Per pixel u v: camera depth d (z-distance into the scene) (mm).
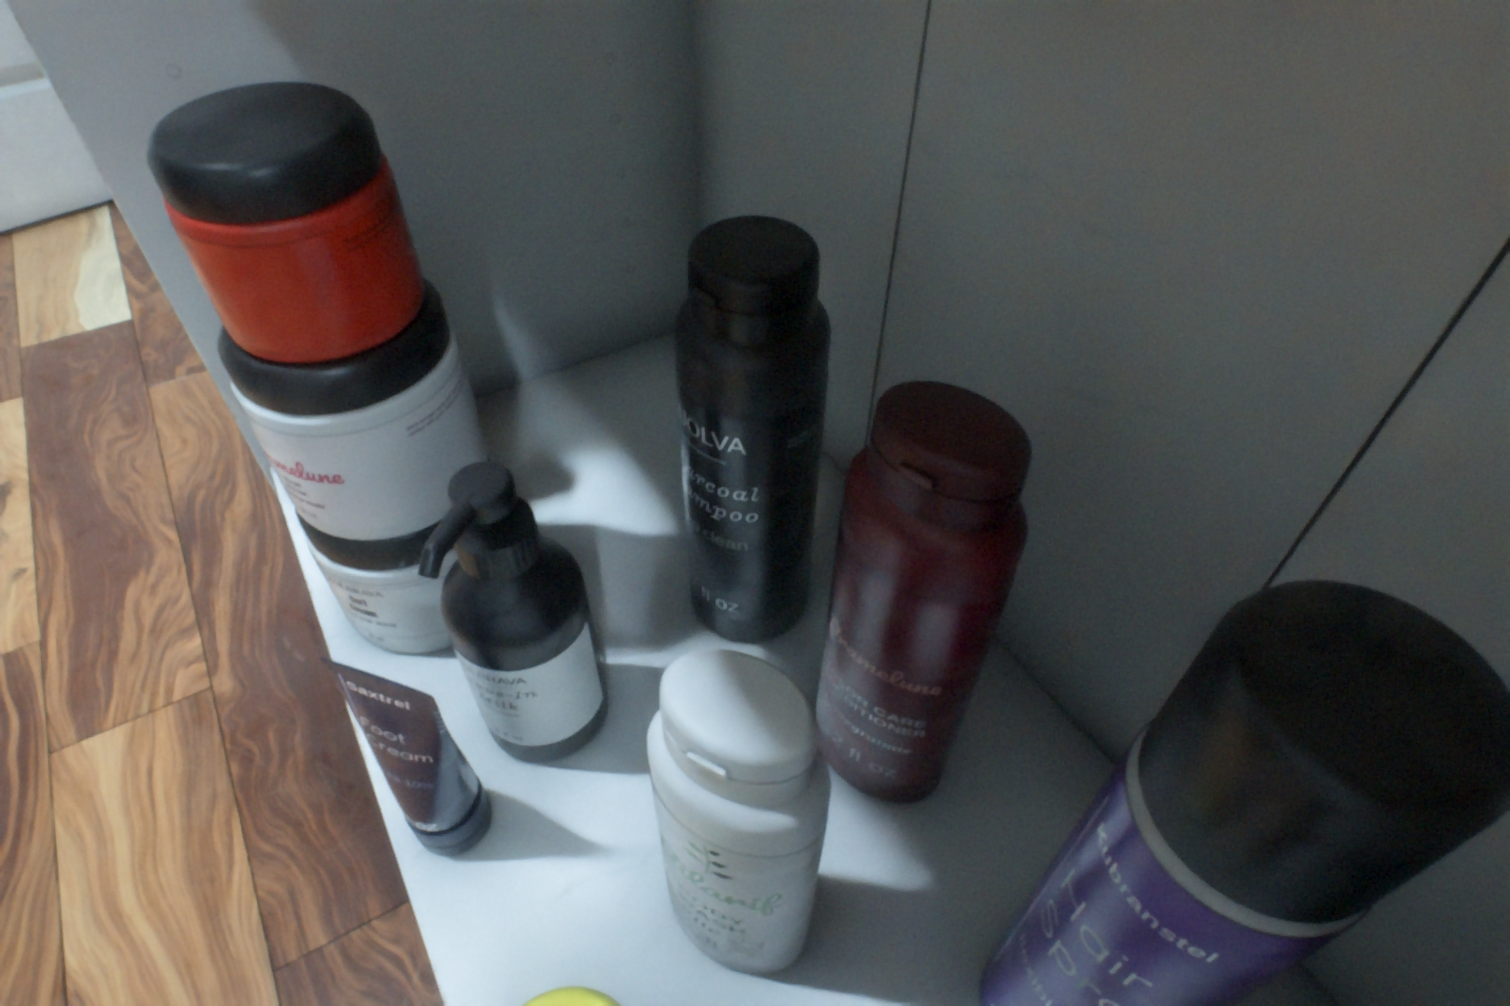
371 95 429
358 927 777
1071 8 280
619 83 489
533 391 577
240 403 341
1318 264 243
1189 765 182
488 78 452
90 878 802
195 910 785
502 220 505
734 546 392
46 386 1259
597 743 410
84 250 1496
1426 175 213
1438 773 154
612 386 581
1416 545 248
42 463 1156
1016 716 421
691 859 280
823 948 351
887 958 349
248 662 956
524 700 361
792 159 452
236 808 847
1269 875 176
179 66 383
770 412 335
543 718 373
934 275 388
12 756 881
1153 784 197
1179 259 280
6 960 756
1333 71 222
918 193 377
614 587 470
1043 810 390
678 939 353
